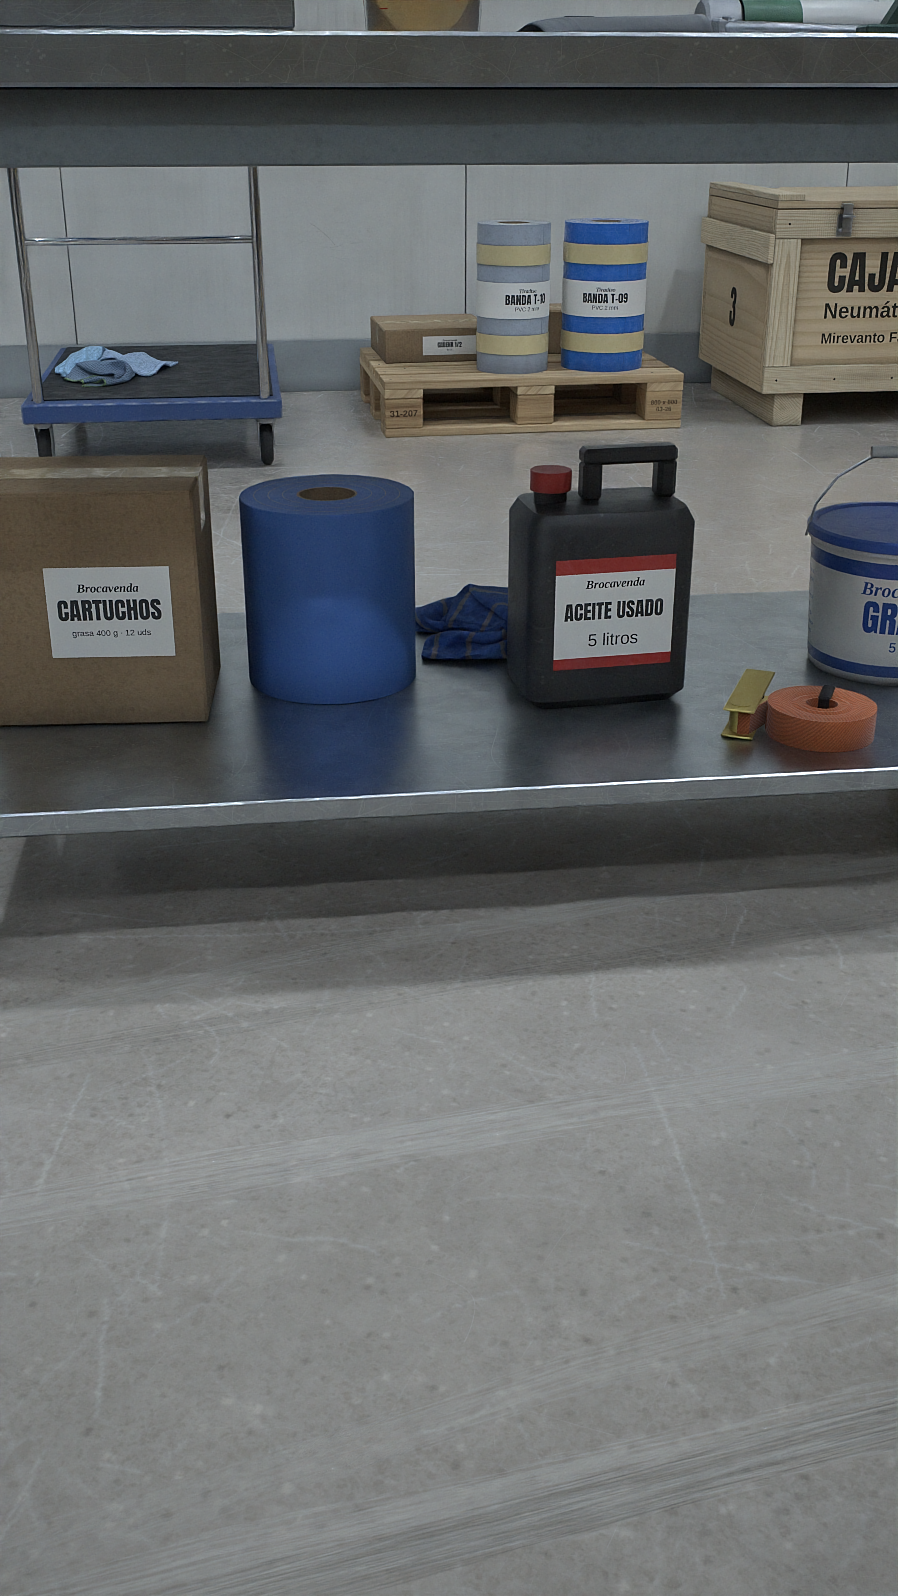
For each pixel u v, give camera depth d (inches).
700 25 57.24
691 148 51.73
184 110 49.30
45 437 141.76
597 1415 40.98
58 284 174.46
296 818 60.15
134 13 48.44
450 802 60.71
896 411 171.06
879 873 69.51
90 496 62.70
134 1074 55.26
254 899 67.29
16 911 66.30
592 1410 41.13
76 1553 37.11
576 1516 38.07
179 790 60.62
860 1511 38.20
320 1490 38.78
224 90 49.21
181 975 61.48
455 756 63.73
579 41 48.67
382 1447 40.01
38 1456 39.75
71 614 64.71
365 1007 59.31
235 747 64.62
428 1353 43.00
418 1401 41.42
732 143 51.83
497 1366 42.56
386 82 48.46
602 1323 44.05
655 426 162.05
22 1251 46.80
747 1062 55.93
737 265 166.87
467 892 67.87
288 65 47.91
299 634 67.89
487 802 60.92
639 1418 40.89
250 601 69.29
